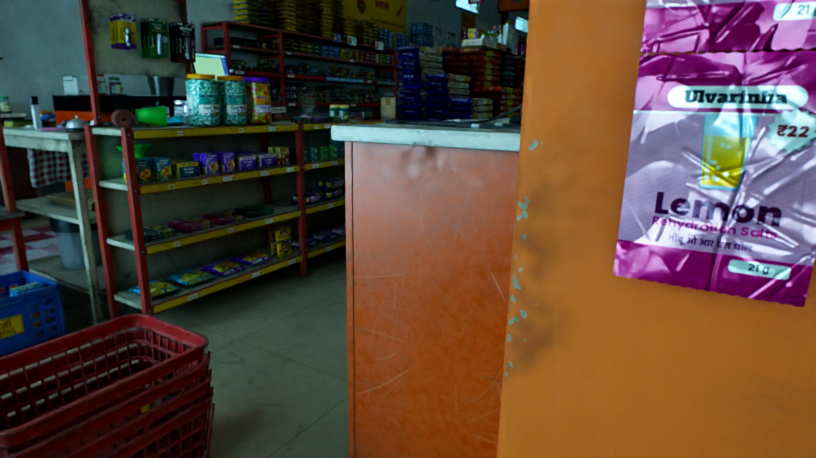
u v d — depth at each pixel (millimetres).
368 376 1077
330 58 6458
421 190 915
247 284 2595
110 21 1846
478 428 956
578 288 284
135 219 1860
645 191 229
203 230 2162
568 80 264
